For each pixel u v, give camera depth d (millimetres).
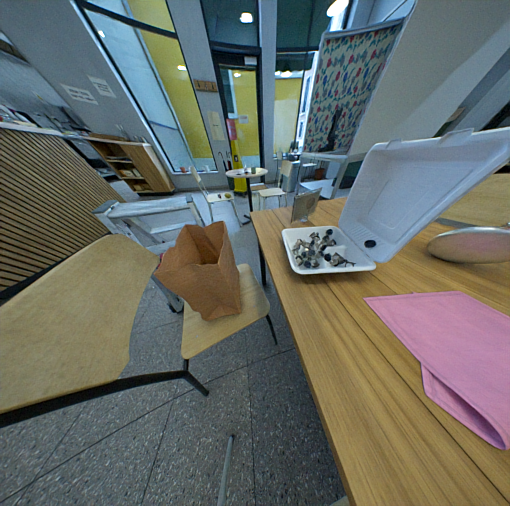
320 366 214
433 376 213
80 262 341
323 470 572
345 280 335
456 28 1325
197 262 524
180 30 2420
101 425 689
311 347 231
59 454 666
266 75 2809
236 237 1798
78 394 248
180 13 2366
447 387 207
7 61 3931
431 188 251
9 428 742
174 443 625
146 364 808
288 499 545
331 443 179
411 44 1278
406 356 227
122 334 329
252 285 660
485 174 186
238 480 565
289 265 383
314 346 232
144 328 951
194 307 435
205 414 659
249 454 591
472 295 306
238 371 746
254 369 748
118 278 389
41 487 631
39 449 685
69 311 289
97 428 686
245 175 1495
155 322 974
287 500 544
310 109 2246
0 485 655
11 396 213
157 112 3509
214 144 3197
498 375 216
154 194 3323
